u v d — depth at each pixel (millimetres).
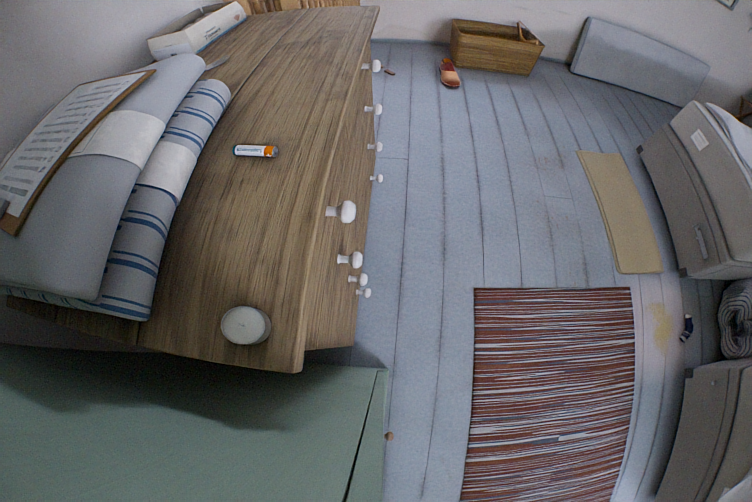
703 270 920
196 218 294
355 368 956
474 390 985
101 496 62
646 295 1097
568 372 994
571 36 1437
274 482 130
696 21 801
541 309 1086
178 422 204
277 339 251
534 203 1255
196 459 140
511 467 862
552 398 960
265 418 272
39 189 163
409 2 1374
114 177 193
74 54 263
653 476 763
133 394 251
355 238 805
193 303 262
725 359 951
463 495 823
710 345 988
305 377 636
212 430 205
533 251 1175
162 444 149
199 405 275
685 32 963
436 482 856
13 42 128
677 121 962
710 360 960
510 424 931
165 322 255
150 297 242
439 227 1214
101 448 110
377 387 581
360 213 868
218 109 321
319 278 427
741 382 588
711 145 797
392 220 1226
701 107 795
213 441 180
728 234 781
